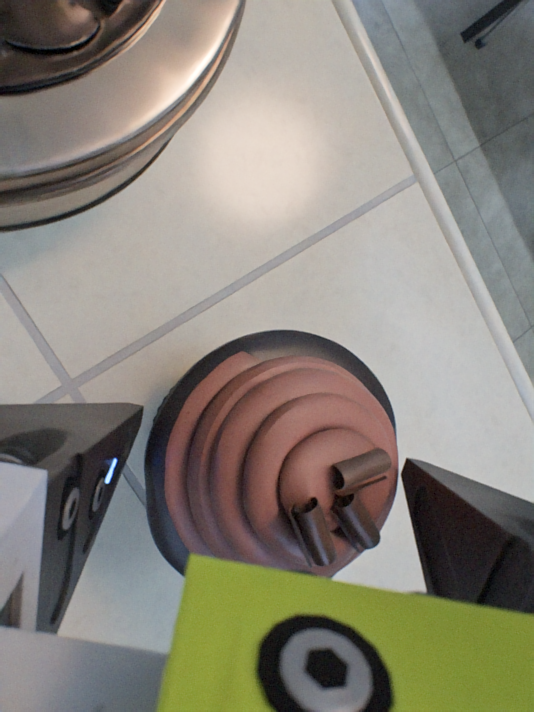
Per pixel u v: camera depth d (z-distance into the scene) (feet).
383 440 0.388
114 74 0.343
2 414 0.293
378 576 0.595
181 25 0.359
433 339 0.621
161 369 0.508
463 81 4.325
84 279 0.482
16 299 0.462
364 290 0.588
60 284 0.475
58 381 0.475
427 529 0.369
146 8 0.343
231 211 0.532
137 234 0.499
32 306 0.467
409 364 0.610
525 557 0.255
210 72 0.396
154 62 0.352
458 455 0.635
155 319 0.505
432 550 0.355
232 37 0.404
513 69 4.516
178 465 0.386
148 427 0.503
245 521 0.355
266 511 0.344
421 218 0.615
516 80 4.528
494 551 0.277
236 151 0.534
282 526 0.346
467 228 4.345
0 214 0.408
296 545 0.349
